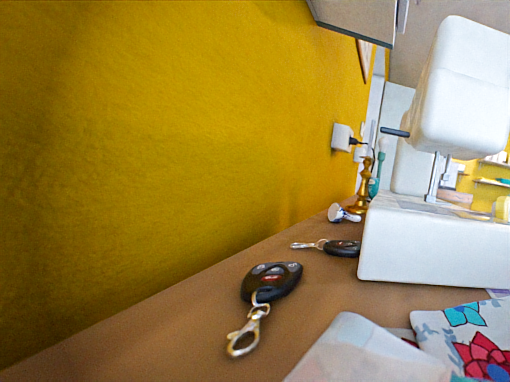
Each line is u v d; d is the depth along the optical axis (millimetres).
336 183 716
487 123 185
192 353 89
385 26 338
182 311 110
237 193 235
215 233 212
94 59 110
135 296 148
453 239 183
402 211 178
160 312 107
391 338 94
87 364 78
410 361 83
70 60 102
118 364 80
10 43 86
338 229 319
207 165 189
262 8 227
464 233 184
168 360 84
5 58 85
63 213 108
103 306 131
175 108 154
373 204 191
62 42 99
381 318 133
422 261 180
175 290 125
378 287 170
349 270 190
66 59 101
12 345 99
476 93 179
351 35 375
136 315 103
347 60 601
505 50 184
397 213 172
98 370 77
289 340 104
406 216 172
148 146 141
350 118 771
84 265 119
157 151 147
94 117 113
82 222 115
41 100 95
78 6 102
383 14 314
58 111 101
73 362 78
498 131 188
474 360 111
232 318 111
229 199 224
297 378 72
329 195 647
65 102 102
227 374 83
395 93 2140
